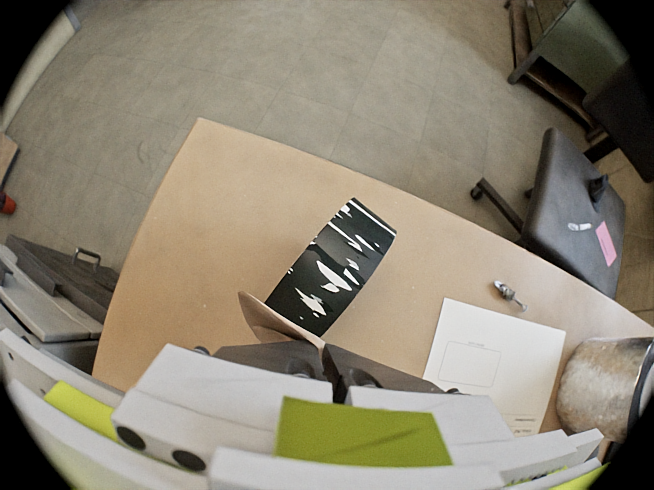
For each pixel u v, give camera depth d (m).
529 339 0.333
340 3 1.370
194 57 1.196
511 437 0.058
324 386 0.071
